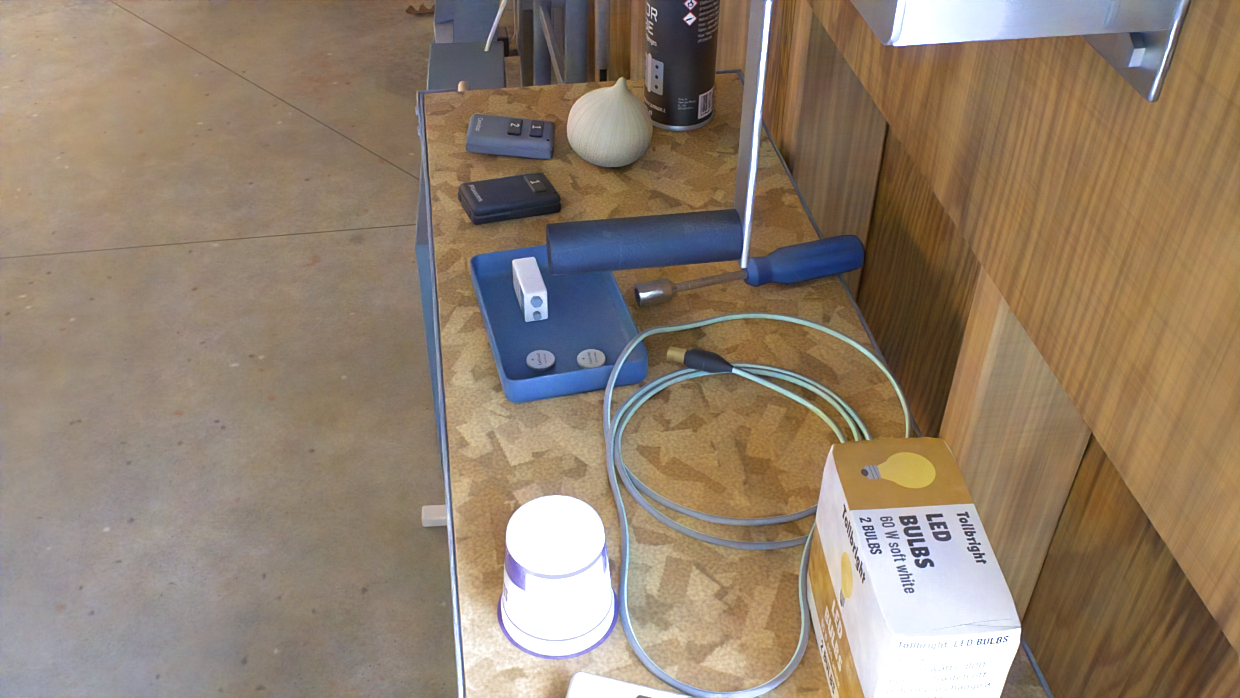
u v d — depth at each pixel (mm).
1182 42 473
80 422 1951
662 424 793
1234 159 448
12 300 2200
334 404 1986
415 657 1603
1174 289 494
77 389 2012
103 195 2473
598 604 646
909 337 1075
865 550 558
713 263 933
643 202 999
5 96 2800
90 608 1663
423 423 1951
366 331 2133
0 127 2688
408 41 3022
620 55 2327
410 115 2731
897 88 777
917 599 536
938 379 1017
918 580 544
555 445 778
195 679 1575
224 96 2800
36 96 2800
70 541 1756
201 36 3044
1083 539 794
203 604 1669
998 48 631
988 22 459
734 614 675
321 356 2080
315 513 1800
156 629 1636
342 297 2209
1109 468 753
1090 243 557
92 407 1978
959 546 560
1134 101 510
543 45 2465
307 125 2695
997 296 688
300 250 2323
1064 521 818
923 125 740
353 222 2398
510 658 652
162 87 2834
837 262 900
